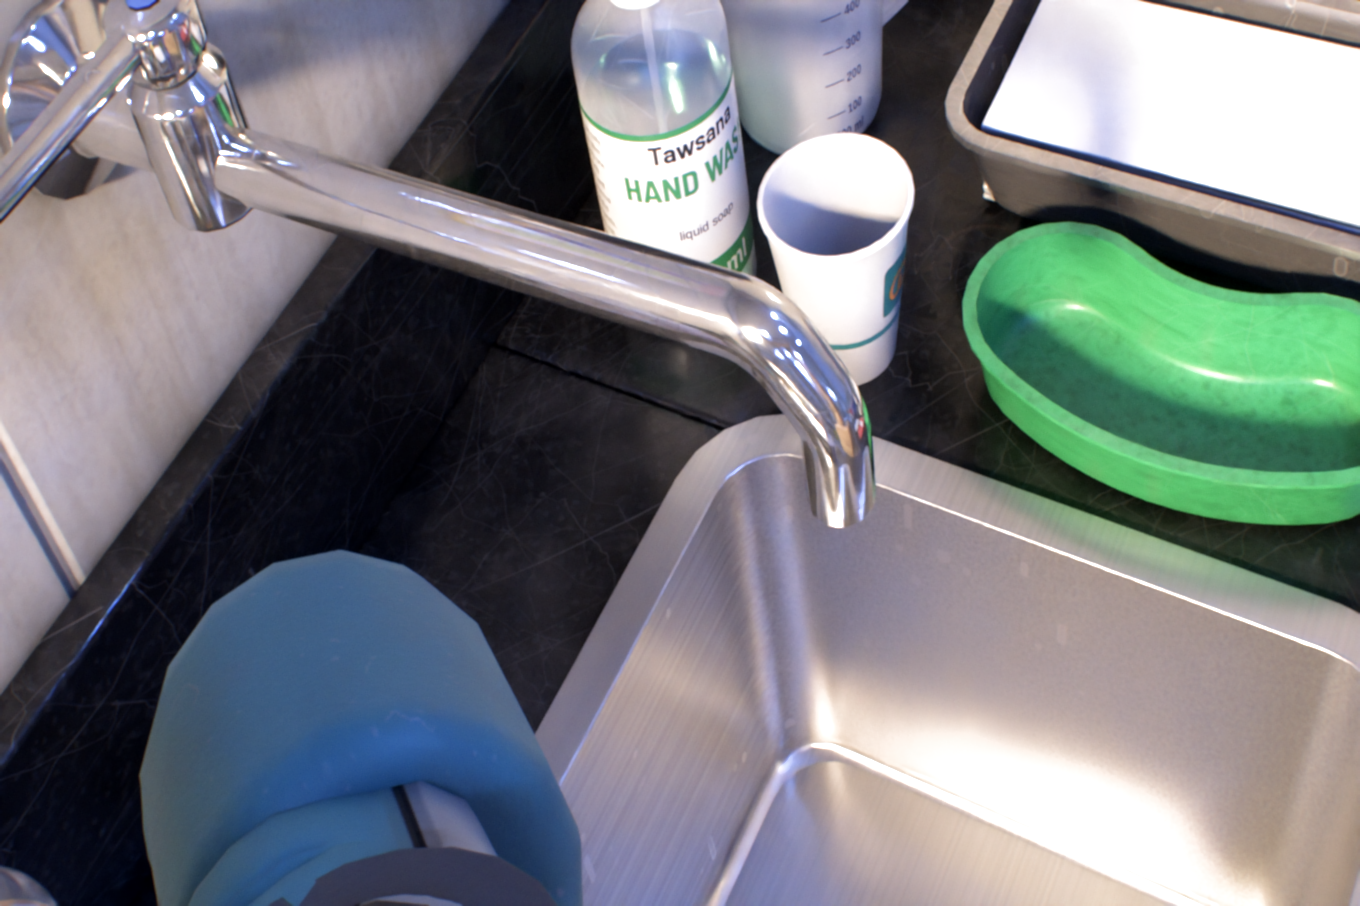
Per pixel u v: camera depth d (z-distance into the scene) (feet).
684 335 1.624
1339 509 2.338
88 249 2.067
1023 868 2.787
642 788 2.526
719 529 2.584
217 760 0.355
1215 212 2.512
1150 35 2.778
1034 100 2.730
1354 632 2.270
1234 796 2.522
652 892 2.624
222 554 2.307
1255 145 2.608
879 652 2.749
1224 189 2.569
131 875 2.293
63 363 2.073
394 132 2.550
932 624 2.642
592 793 2.393
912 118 2.963
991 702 2.680
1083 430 2.374
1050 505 2.451
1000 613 2.547
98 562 2.188
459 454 2.679
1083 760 2.649
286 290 2.413
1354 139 2.586
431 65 2.593
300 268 2.429
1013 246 2.585
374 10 2.443
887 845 2.843
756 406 2.650
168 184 1.874
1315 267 2.532
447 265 1.751
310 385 2.392
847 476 1.652
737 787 2.830
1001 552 2.469
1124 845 2.721
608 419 2.677
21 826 2.088
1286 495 2.315
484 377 2.763
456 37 2.633
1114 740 2.585
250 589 0.397
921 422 2.588
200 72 1.820
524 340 2.796
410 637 0.376
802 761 2.949
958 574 2.544
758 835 2.886
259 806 0.339
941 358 2.652
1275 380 2.511
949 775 2.848
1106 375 2.571
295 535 2.441
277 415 2.343
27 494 2.070
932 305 2.716
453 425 2.714
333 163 1.806
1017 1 2.857
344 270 2.424
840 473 1.646
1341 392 2.485
